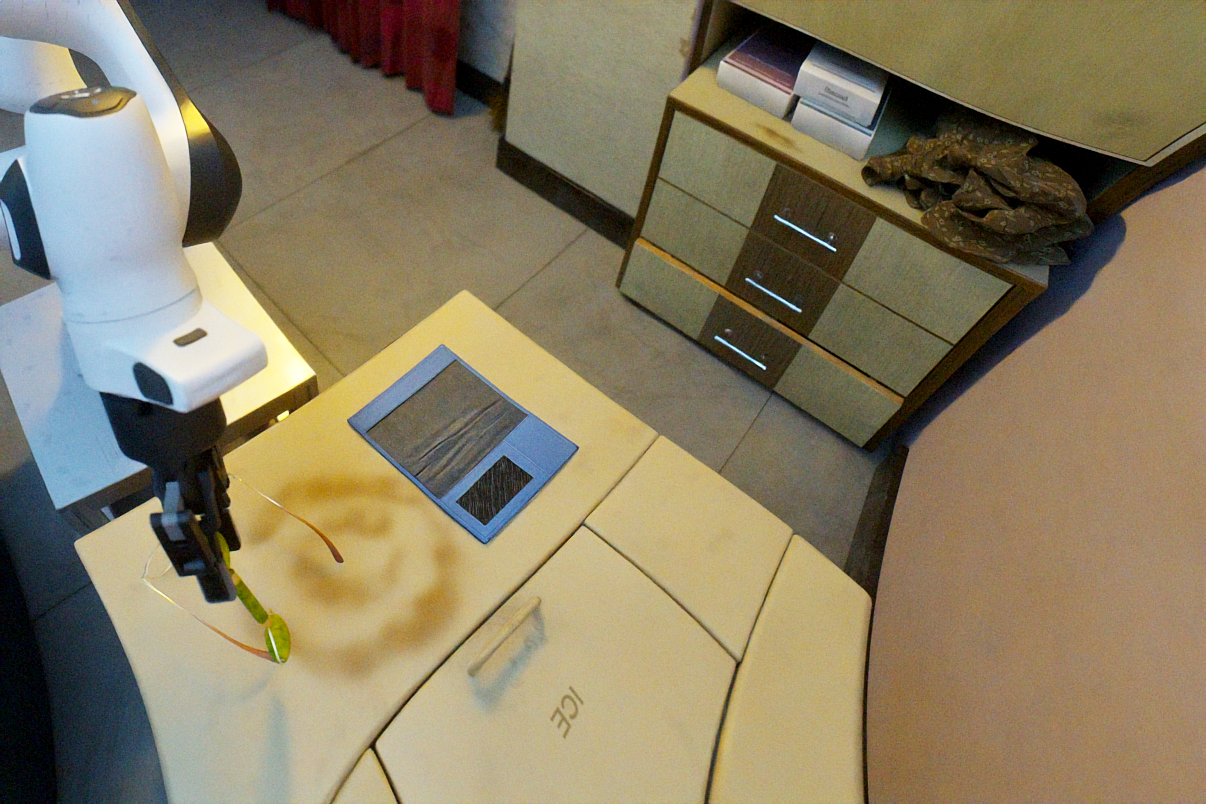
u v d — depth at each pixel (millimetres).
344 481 602
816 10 987
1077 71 697
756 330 1121
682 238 1237
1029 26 717
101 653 816
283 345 941
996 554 609
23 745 655
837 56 1047
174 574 511
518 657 438
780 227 1042
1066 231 733
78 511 736
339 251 1593
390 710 414
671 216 1244
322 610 484
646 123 1372
